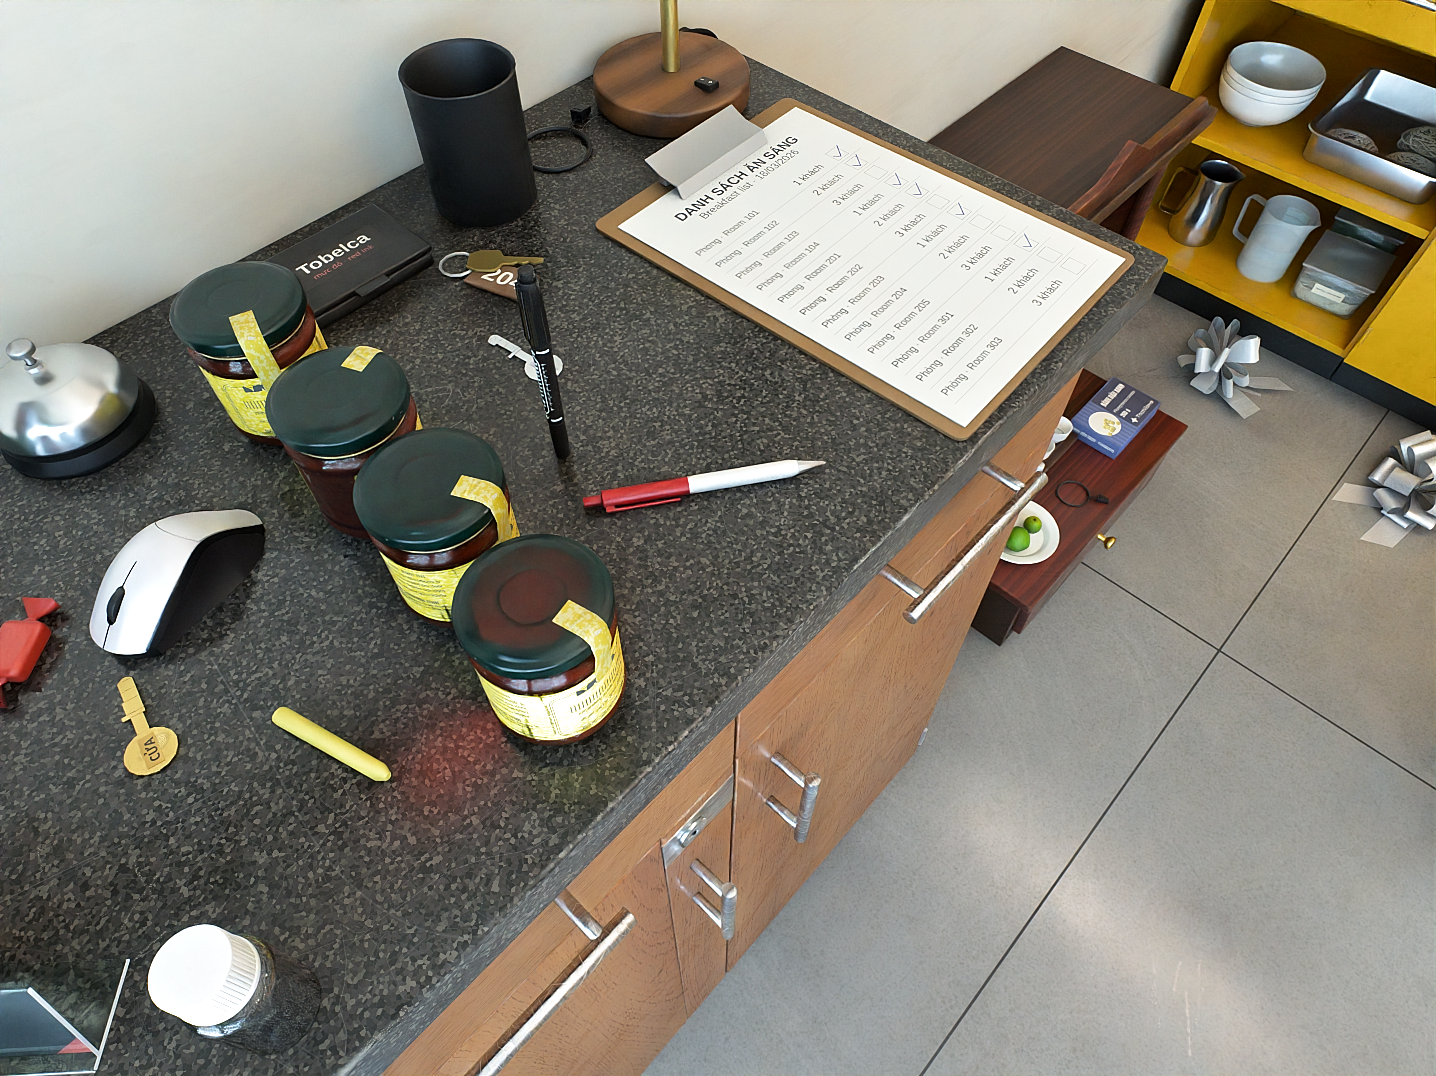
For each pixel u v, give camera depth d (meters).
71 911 0.416
